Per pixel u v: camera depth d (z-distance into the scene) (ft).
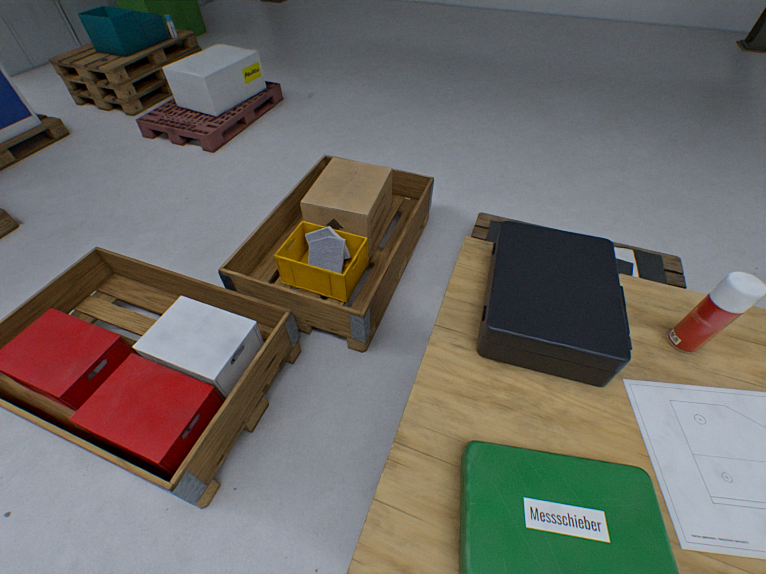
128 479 5.131
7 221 8.418
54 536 4.702
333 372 6.190
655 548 1.795
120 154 10.770
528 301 2.585
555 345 2.365
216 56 11.369
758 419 2.400
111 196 9.432
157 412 4.505
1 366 4.919
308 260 6.875
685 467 2.213
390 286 6.840
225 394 5.207
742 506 2.079
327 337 6.642
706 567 1.904
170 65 10.885
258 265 7.161
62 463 5.270
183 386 4.726
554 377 2.601
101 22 11.382
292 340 5.961
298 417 5.693
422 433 2.351
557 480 1.992
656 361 2.681
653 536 1.827
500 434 2.345
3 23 13.994
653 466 2.217
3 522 4.803
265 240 7.208
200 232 8.515
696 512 2.061
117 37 11.557
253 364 5.043
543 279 2.719
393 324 6.822
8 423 5.645
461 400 2.493
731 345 2.767
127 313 6.414
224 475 5.161
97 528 4.757
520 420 2.403
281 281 6.806
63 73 12.152
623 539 1.819
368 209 6.716
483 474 2.012
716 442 2.306
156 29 12.601
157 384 4.745
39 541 4.668
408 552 1.948
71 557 4.560
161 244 8.254
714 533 1.997
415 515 2.058
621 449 2.284
